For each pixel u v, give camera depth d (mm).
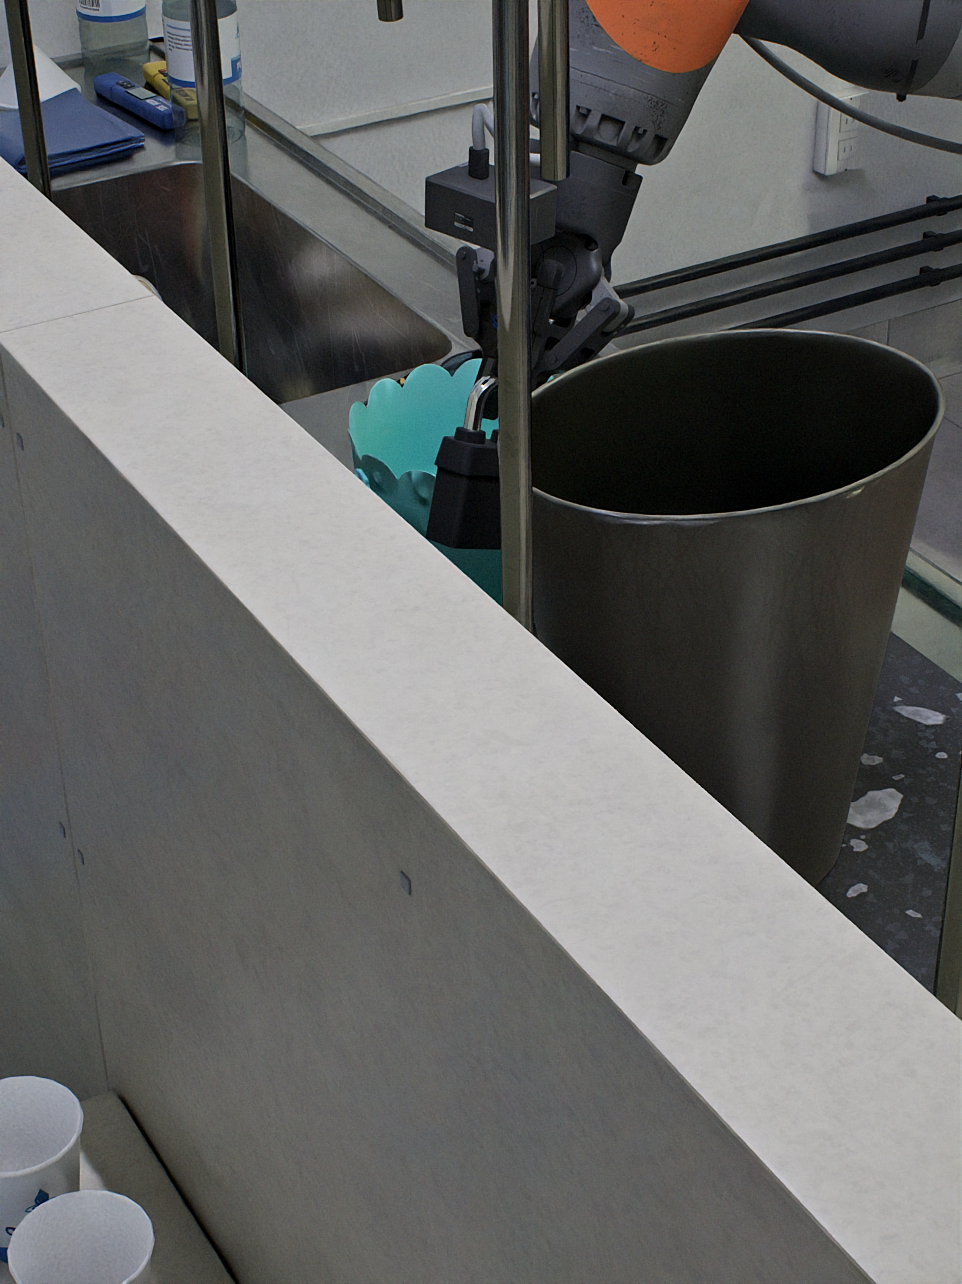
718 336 1369
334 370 2316
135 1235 1150
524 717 808
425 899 802
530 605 1083
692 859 739
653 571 1214
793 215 3472
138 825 1116
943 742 1521
